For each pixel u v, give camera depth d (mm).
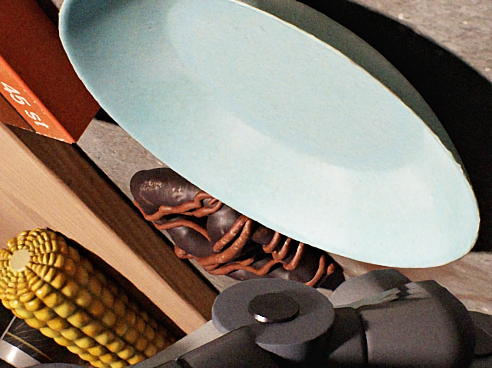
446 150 180
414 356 117
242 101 253
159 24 235
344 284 148
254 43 220
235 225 319
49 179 380
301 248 330
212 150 273
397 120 218
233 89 249
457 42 185
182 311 482
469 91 198
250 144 269
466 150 222
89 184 394
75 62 243
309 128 246
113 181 401
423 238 240
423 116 177
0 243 601
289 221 275
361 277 147
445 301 121
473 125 210
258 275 380
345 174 258
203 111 265
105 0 217
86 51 241
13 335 708
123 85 257
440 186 224
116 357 505
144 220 428
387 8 187
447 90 203
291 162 267
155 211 359
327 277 366
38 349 708
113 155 368
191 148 274
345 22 200
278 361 111
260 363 109
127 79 255
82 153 388
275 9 173
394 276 148
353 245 263
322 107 232
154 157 345
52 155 374
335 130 239
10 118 312
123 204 413
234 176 276
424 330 118
